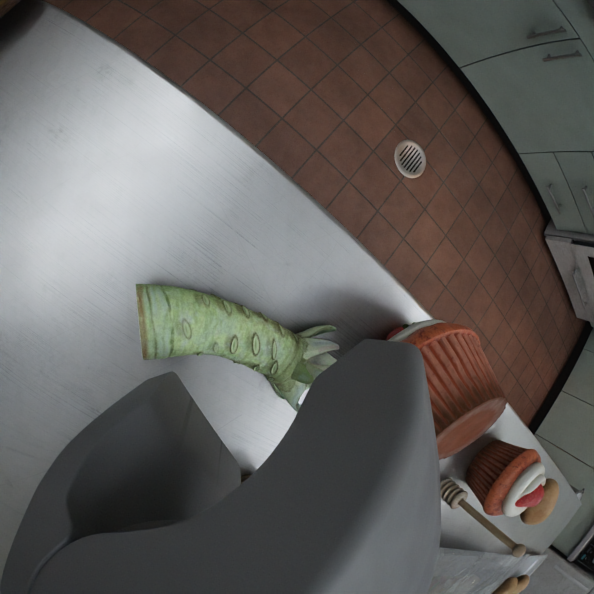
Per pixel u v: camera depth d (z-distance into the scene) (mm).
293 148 1046
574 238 1357
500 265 1487
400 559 53
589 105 737
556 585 981
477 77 1043
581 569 1040
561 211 1329
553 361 1899
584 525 1192
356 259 196
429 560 76
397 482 50
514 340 1658
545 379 1909
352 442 60
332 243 188
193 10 809
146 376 170
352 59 1028
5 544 152
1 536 151
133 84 133
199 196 159
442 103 1187
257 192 168
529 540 483
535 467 241
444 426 147
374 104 1097
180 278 165
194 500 111
